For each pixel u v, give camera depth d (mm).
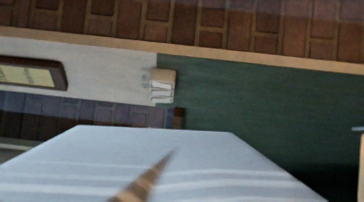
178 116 3605
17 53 3135
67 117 4750
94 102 4765
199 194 55
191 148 64
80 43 2970
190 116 3732
